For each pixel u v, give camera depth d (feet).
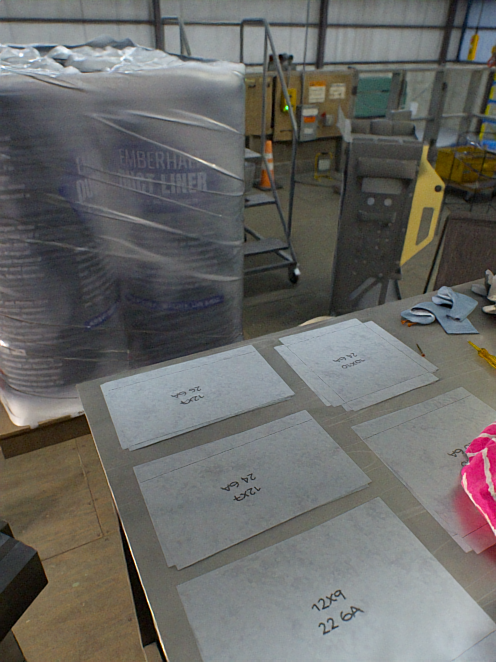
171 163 5.645
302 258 12.063
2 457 6.460
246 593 1.903
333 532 2.137
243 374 3.079
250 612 1.842
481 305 3.905
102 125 5.756
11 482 6.116
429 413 2.800
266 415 2.771
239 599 1.882
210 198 6.027
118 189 6.007
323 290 10.644
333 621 1.819
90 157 5.509
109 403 2.828
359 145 7.427
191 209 5.983
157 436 2.609
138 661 4.440
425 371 3.142
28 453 6.527
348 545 2.085
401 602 1.884
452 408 2.840
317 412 2.800
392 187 9.017
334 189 16.655
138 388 2.944
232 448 2.547
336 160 18.933
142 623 4.224
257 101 16.050
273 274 11.272
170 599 1.883
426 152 7.323
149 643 4.434
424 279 11.193
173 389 2.942
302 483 2.362
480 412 2.815
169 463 2.453
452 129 85.943
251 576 1.961
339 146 18.579
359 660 1.710
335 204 15.688
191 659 1.708
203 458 2.485
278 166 18.009
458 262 6.872
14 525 5.601
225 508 2.233
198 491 2.311
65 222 5.464
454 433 2.667
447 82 19.159
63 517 5.703
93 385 2.969
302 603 1.874
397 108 18.805
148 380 3.011
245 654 1.720
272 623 1.810
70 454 6.525
